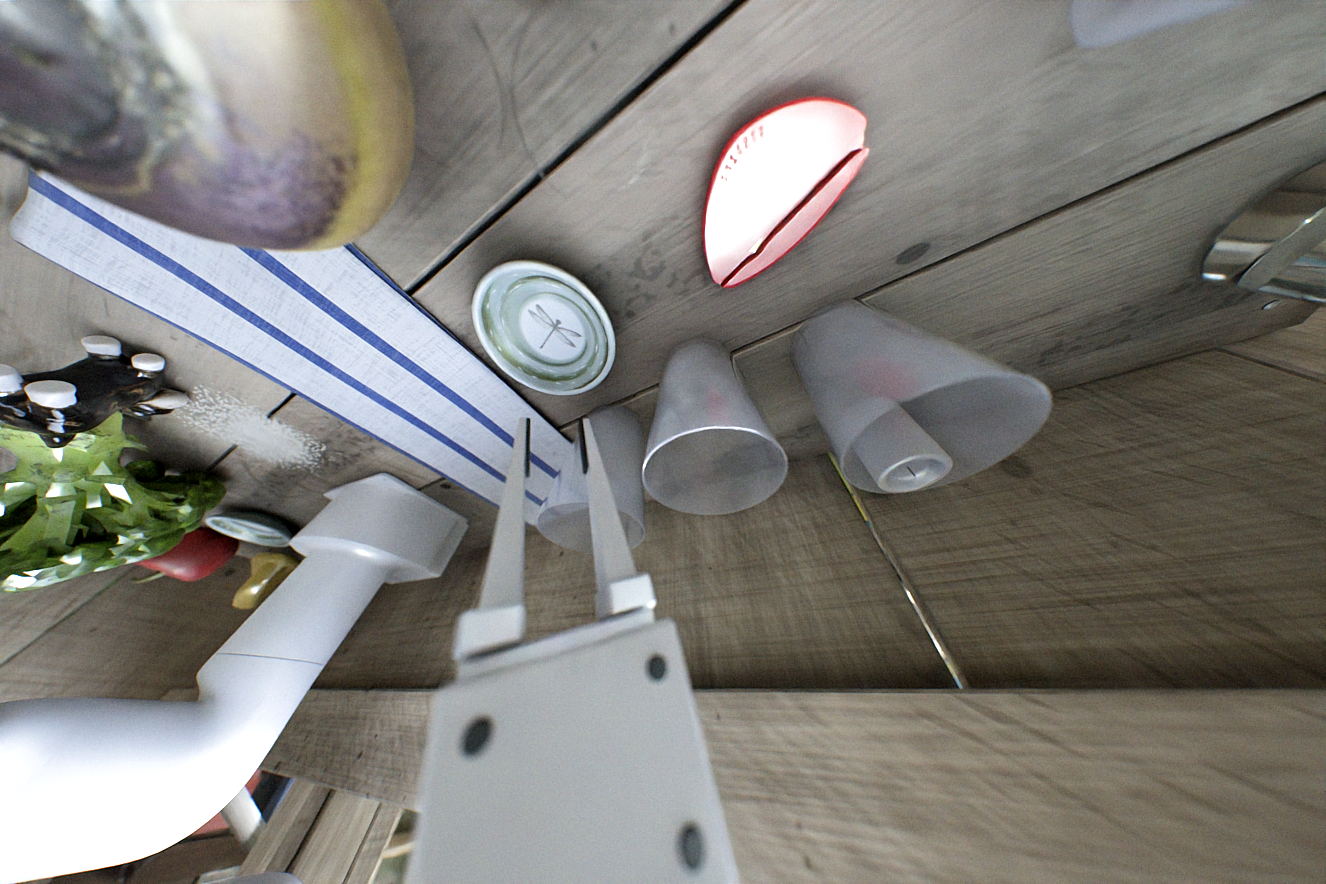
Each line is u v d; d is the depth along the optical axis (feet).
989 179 0.480
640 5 0.373
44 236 0.556
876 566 0.716
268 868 0.896
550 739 0.214
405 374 0.782
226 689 0.763
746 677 0.694
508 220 0.542
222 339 0.723
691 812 0.215
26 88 0.206
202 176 0.248
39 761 0.559
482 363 0.746
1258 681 0.415
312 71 0.238
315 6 0.226
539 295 0.609
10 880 0.540
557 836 0.189
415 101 0.439
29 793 0.544
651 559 1.044
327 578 0.971
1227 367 0.649
